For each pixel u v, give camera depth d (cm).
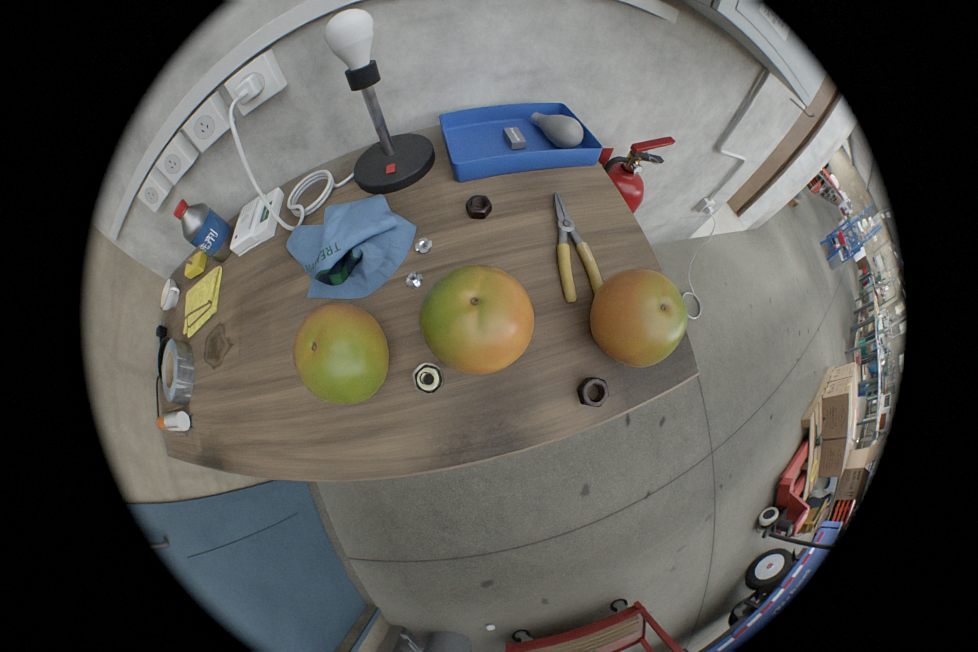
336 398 19.1
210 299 27.4
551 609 66.7
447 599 69.8
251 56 9.0
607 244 31.5
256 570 26.2
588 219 32.6
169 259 28.4
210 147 18.0
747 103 28.0
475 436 24.8
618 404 25.6
